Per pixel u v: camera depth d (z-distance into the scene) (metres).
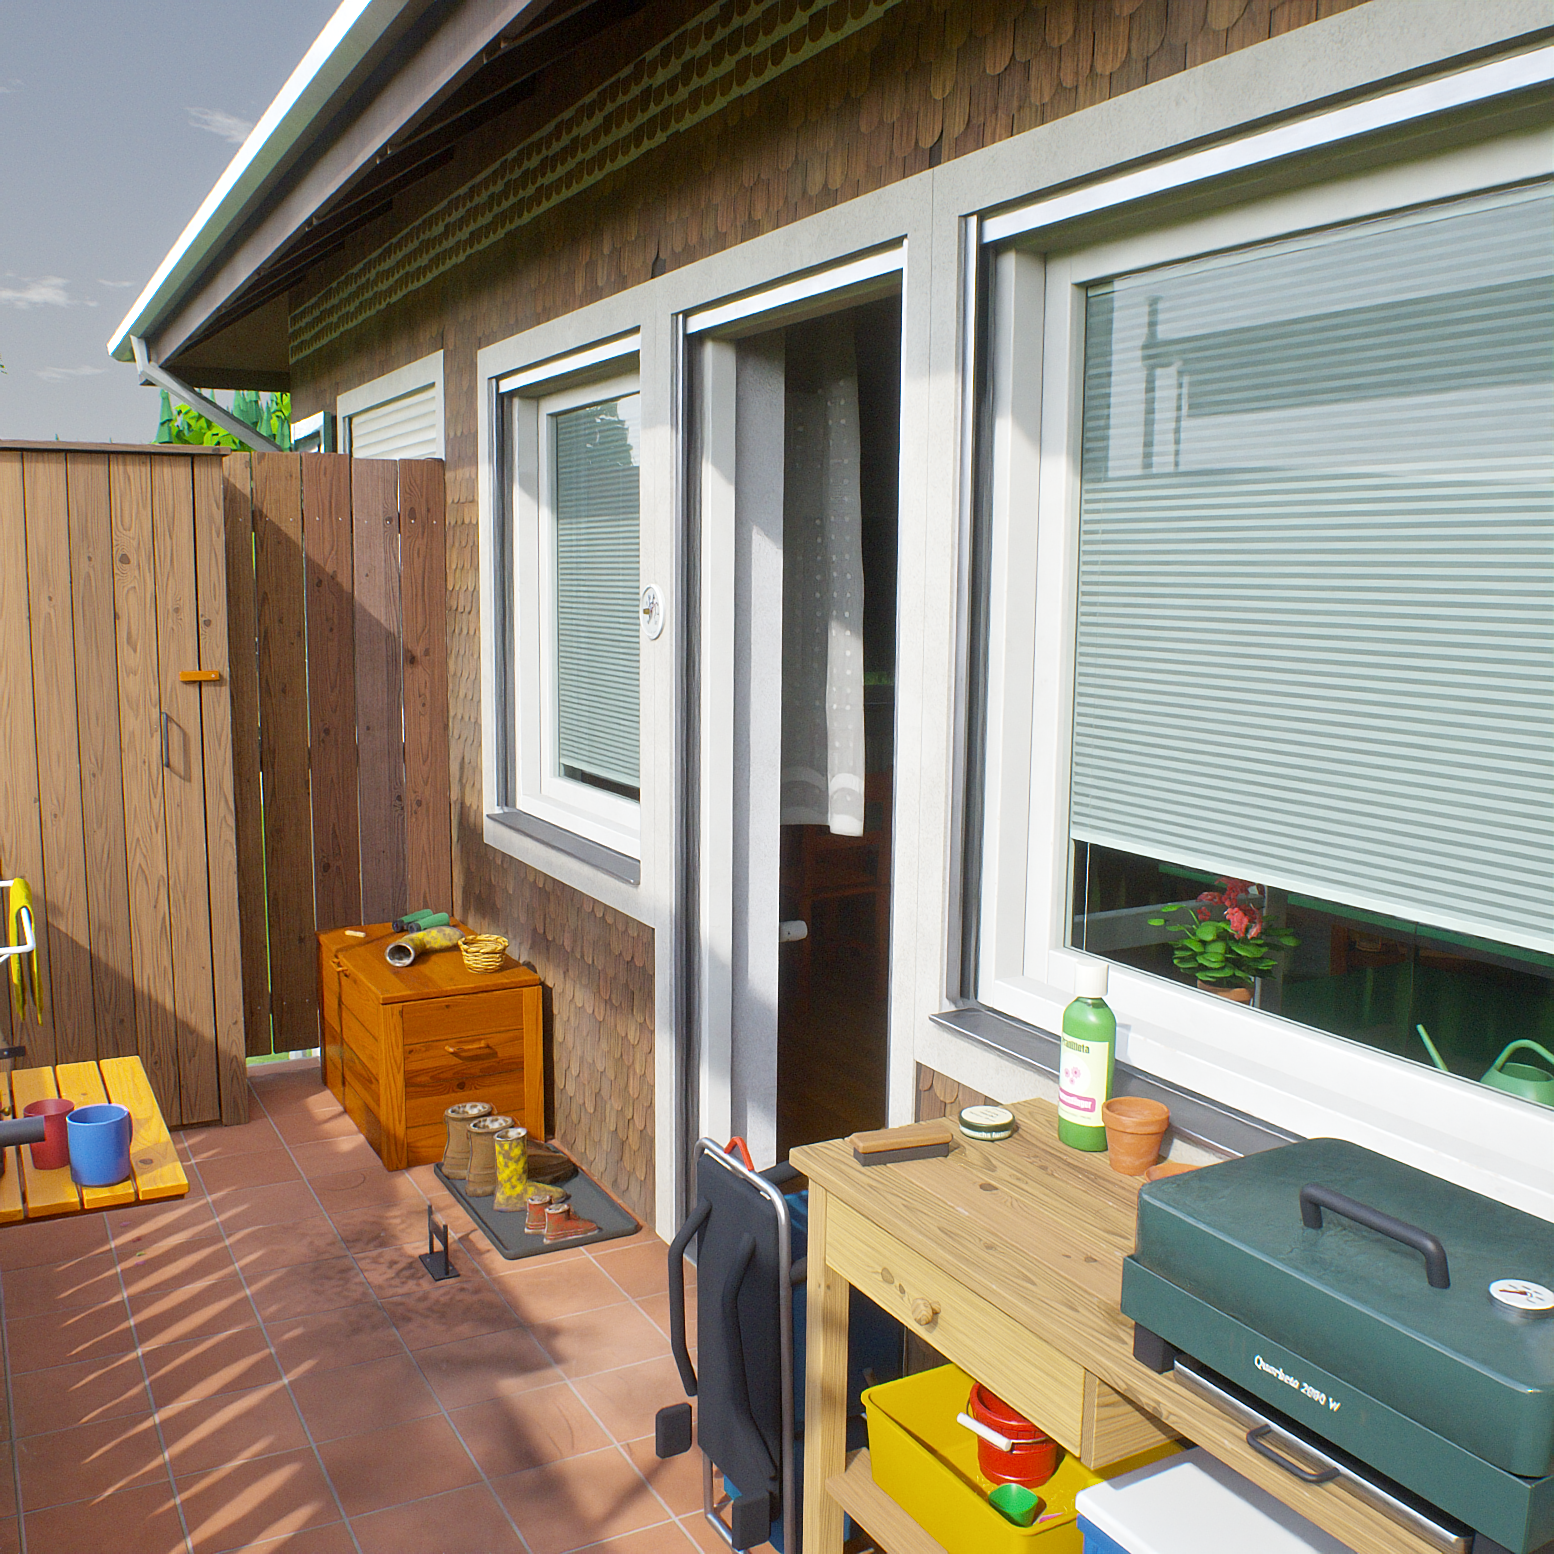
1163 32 1.905
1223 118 1.824
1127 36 1.966
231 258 4.649
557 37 3.175
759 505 3.398
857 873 5.632
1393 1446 1.198
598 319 3.582
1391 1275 1.274
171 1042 4.135
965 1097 2.445
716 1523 2.449
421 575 4.739
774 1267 2.161
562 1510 2.503
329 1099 4.478
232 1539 2.399
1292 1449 1.315
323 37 2.901
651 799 3.468
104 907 4.004
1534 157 1.609
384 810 4.777
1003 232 2.255
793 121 2.737
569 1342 3.070
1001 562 2.391
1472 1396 1.129
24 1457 2.603
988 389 2.346
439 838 4.878
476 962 4.065
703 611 3.338
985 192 2.250
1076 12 2.049
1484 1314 1.202
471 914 4.766
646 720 3.467
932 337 2.394
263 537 4.488
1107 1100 2.010
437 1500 2.523
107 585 3.907
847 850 5.974
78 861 3.958
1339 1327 1.243
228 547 4.442
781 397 3.390
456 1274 3.352
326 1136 4.182
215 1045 4.197
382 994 3.877
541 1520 2.474
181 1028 4.144
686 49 3.103
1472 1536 1.164
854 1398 2.250
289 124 3.322
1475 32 1.510
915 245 2.419
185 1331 3.075
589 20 3.204
